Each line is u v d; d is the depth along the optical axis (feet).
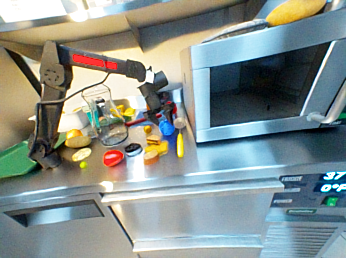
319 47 1.190
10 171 1.803
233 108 1.976
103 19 1.814
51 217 1.706
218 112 1.941
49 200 1.492
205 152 1.495
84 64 1.358
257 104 1.958
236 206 1.537
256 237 1.842
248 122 1.464
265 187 1.214
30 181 1.568
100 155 1.788
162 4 1.686
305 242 2.015
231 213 1.607
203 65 1.174
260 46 1.105
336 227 1.887
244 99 2.215
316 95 1.298
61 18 1.741
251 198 1.459
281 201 1.686
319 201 1.658
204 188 1.292
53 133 1.572
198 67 1.182
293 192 1.599
